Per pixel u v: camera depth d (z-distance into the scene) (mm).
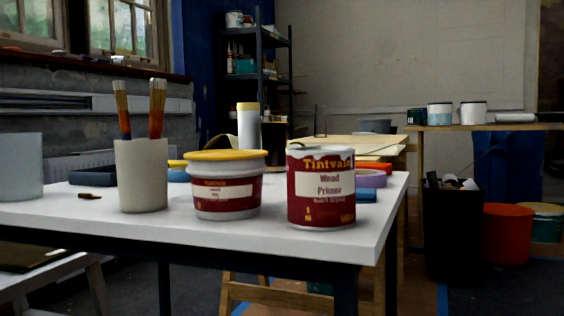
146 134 2704
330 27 4573
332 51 4586
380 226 510
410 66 4290
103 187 863
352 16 4473
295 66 4763
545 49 6509
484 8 3992
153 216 592
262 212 598
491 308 1839
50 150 2039
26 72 1917
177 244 567
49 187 880
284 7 4757
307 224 498
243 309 1884
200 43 3312
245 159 548
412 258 2498
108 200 720
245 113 1043
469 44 4067
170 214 601
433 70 4210
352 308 477
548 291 2001
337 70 4581
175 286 2167
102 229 577
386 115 4420
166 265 1235
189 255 561
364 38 4443
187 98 3142
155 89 606
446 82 4173
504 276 2193
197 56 3271
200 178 554
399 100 4358
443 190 2053
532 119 2705
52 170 1922
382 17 4356
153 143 610
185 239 525
